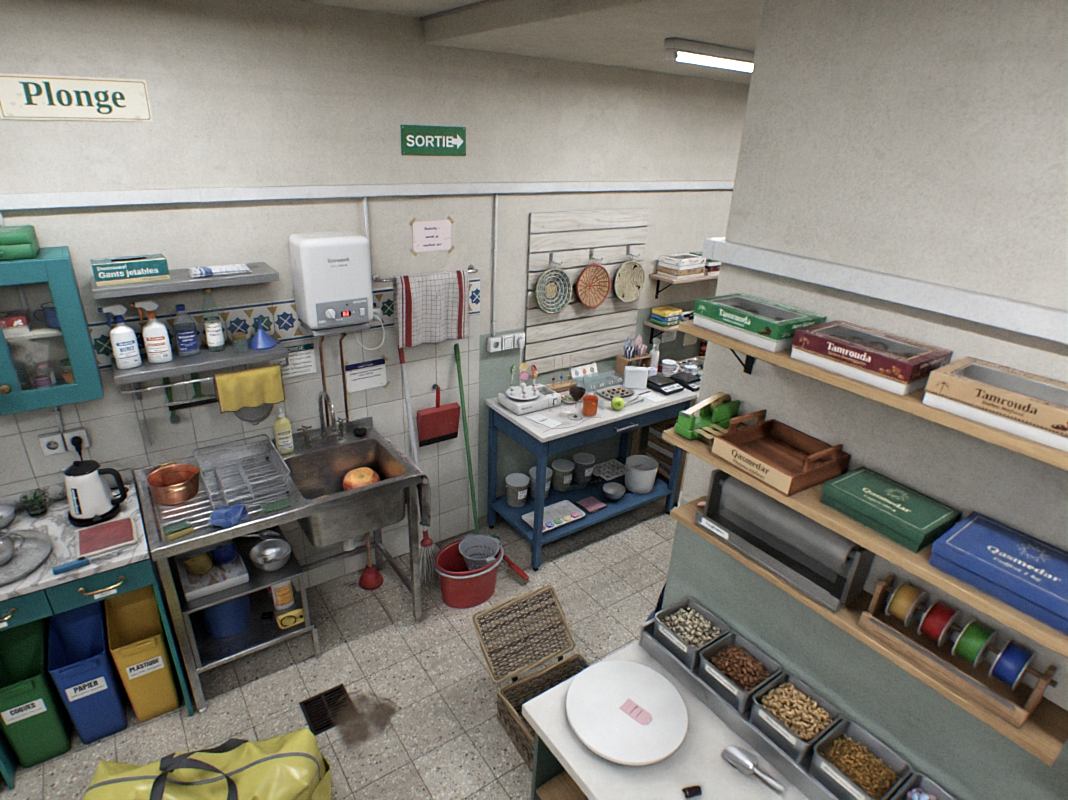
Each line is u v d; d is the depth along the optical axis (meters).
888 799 1.422
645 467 4.162
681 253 4.072
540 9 2.029
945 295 1.186
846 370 1.195
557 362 3.814
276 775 2.069
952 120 1.144
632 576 3.583
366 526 2.800
